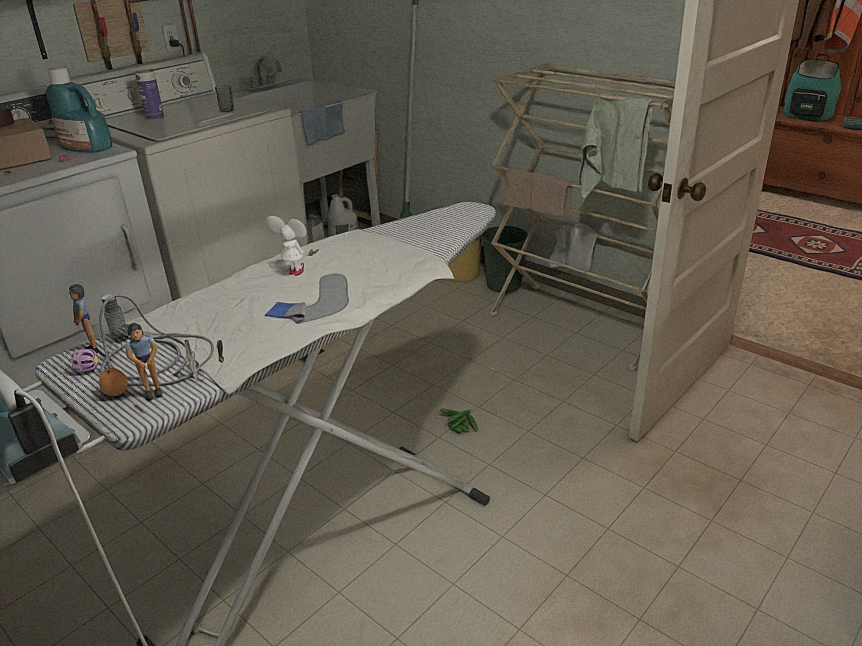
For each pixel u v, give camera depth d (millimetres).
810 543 2090
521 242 3358
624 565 2049
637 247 3034
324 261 1768
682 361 2585
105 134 2607
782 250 3776
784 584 1970
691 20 1796
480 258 3771
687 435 2529
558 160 3200
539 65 2934
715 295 2672
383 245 1838
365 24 3641
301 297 1610
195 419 2706
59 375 1373
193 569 2088
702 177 2161
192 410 1282
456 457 2473
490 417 2657
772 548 2080
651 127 2842
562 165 3197
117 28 3165
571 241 3223
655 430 2559
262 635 1891
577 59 2935
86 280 2608
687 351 2592
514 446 2512
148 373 1369
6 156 2460
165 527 2235
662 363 2462
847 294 3359
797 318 3187
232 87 3712
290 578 2050
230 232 3041
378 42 3632
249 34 3687
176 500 2336
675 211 2082
